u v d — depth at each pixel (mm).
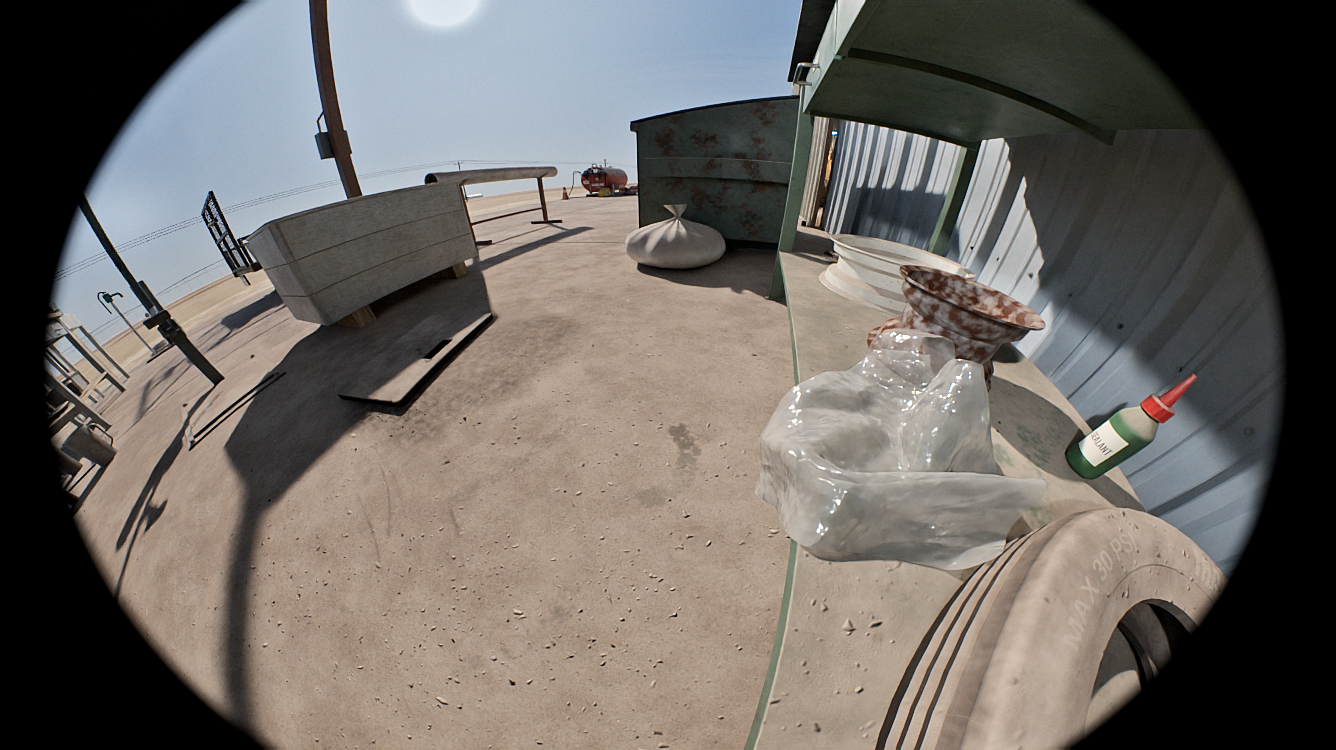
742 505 423
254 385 589
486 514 394
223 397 521
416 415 564
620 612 285
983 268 635
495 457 489
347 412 554
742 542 371
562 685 193
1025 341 479
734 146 1173
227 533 222
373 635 193
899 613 131
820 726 71
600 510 416
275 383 632
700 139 1181
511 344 808
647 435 545
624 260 1493
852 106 438
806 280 681
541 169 2475
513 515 398
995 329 252
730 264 1446
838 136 2089
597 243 1877
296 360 752
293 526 292
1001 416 289
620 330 867
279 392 596
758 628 262
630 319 925
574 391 645
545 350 780
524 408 597
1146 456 156
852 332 467
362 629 195
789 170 1136
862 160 1628
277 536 265
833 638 126
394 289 1042
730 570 336
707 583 321
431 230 1116
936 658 78
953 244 777
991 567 117
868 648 114
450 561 319
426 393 627
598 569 336
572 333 855
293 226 551
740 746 125
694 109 1065
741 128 1093
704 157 1251
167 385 555
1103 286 262
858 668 103
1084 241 287
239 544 218
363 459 449
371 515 355
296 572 227
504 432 540
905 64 194
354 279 850
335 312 811
